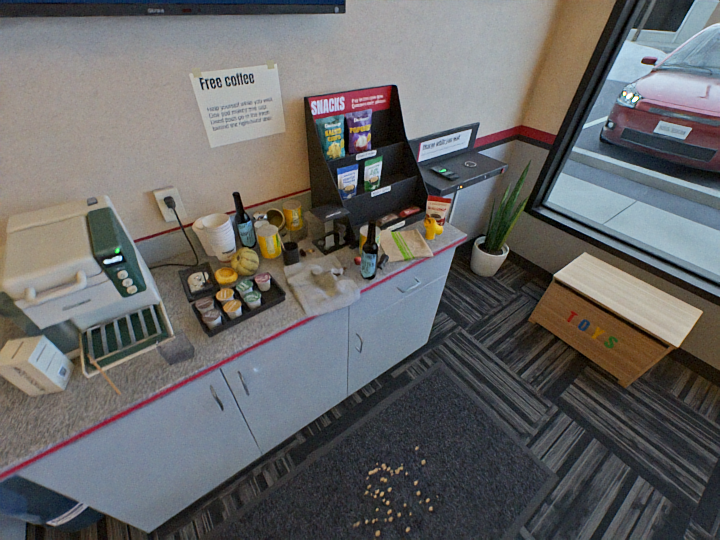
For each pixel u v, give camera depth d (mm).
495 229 2219
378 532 1271
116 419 750
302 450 1497
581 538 1274
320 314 981
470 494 1375
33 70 734
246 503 1338
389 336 1483
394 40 1230
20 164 808
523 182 2048
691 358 1839
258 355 977
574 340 1908
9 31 684
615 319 1673
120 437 826
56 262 636
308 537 1255
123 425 809
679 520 1325
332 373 1346
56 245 677
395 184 1319
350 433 1555
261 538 1250
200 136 1016
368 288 1089
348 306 1127
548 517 1323
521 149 2184
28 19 690
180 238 1144
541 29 1704
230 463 1255
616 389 1764
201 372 832
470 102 1692
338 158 1210
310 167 1269
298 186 1343
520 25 1593
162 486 1064
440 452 1498
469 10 1360
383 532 1272
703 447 1544
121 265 698
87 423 715
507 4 1466
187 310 971
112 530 1263
